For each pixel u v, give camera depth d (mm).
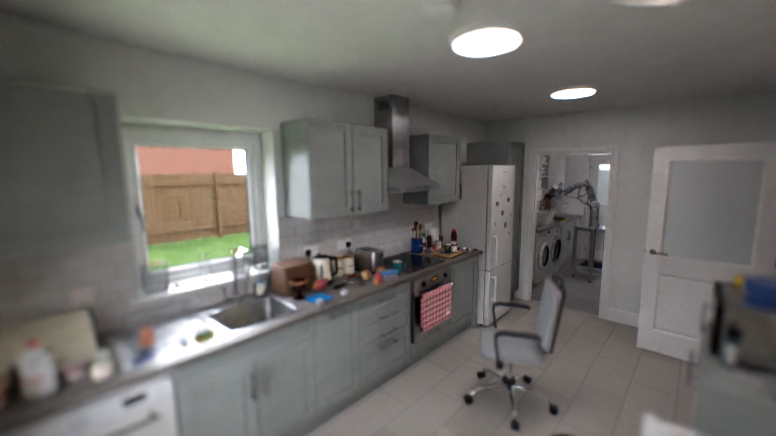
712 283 3033
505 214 3996
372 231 3380
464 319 3721
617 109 3852
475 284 3840
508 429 2389
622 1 1445
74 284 1783
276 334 2030
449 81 2694
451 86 2852
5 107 1344
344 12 1522
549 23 1654
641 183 3775
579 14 1562
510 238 4161
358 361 2561
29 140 1399
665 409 2574
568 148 4214
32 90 1388
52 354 1521
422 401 2689
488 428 2400
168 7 1462
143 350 1683
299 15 1546
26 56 1597
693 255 3107
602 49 2015
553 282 2576
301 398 2213
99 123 1555
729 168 2890
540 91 3059
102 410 1434
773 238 2746
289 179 2566
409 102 3487
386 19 1595
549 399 2546
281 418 2114
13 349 1459
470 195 3881
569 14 1561
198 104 2149
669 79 2694
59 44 1674
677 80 2726
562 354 3360
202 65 2147
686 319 3177
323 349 2304
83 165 1527
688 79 2699
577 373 3043
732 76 2624
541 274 5517
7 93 1340
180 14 1526
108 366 1470
